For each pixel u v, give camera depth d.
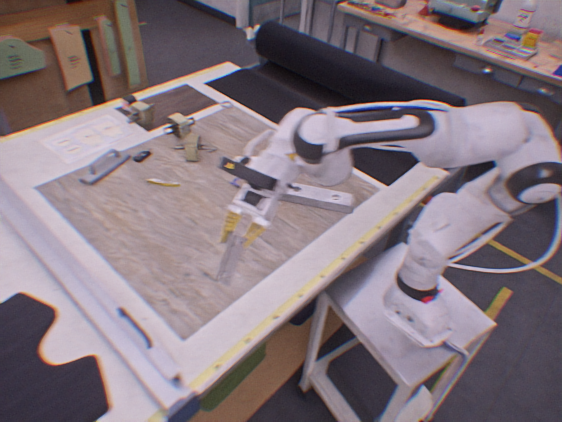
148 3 5.490
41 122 3.269
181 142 1.726
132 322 1.029
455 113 0.787
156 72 4.096
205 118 1.874
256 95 2.062
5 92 2.986
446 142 0.782
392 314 1.323
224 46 4.667
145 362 0.993
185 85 2.084
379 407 1.557
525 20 2.958
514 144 0.782
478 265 2.543
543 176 0.785
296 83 2.242
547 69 2.587
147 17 5.130
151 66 4.182
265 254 1.314
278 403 1.862
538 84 2.599
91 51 3.277
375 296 1.378
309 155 0.781
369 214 1.486
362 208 1.507
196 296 1.183
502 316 2.285
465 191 1.022
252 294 1.203
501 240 2.715
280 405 1.856
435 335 1.270
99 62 3.365
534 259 2.613
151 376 0.970
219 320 1.134
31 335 1.057
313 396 1.895
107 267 1.238
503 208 0.958
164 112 1.886
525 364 2.087
